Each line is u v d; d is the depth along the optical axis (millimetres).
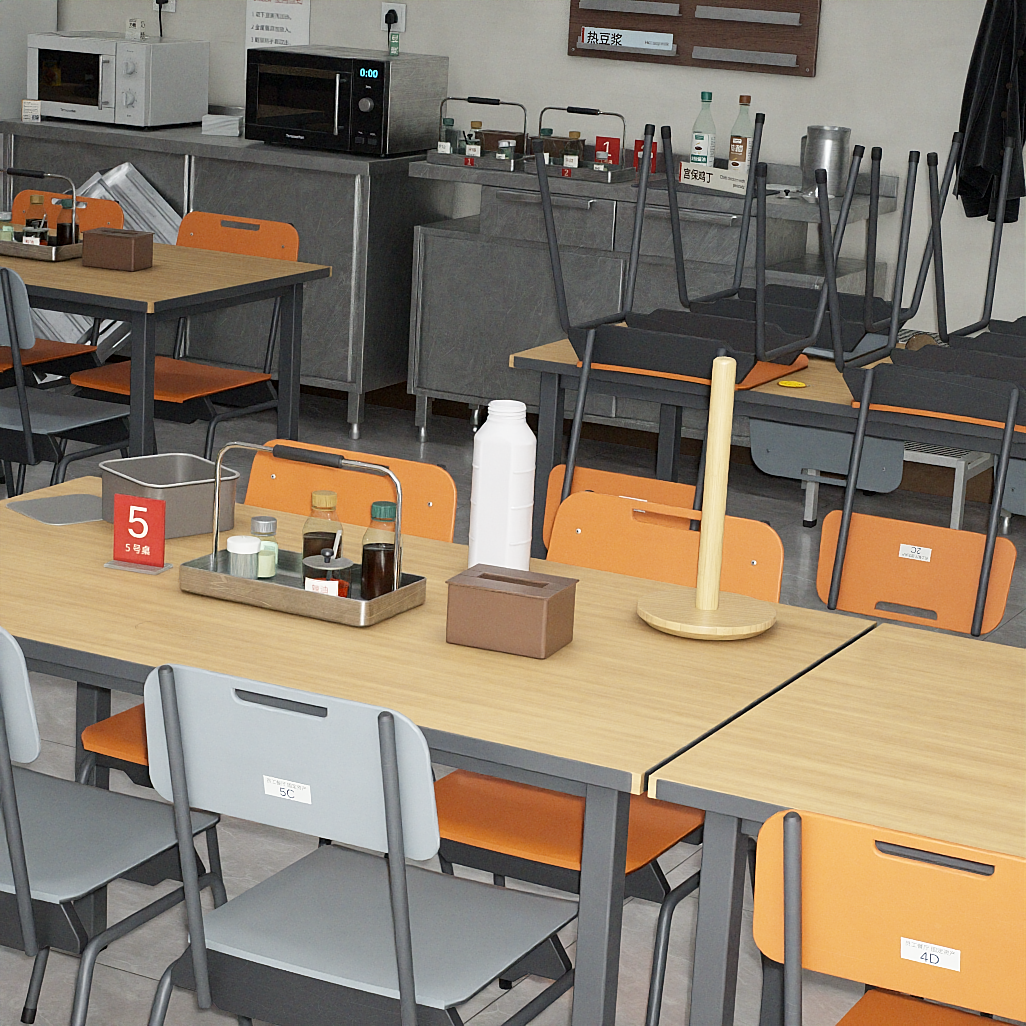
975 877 2487
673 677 3178
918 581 4821
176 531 3698
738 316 5539
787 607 3517
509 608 3222
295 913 3176
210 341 8107
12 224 6701
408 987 2919
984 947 2514
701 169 7452
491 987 4074
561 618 3253
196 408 6279
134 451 5805
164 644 3198
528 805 3594
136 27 8231
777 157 7661
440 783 3649
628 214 7419
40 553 3580
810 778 2843
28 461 5760
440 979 3007
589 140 7934
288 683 3072
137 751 3735
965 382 4803
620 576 3628
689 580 3753
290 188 7868
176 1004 3951
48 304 5854
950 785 2846
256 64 7900
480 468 3554
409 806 2829
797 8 7529
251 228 7960
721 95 7707
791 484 7647
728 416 3338
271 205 7911
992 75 7150
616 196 7417
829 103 7556
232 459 7570
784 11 7549
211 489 3720
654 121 7823
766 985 3553
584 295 7558
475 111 8098
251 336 8032
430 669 3157
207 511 3725
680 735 2963
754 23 7598
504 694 3076
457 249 7726
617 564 3805
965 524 7275
